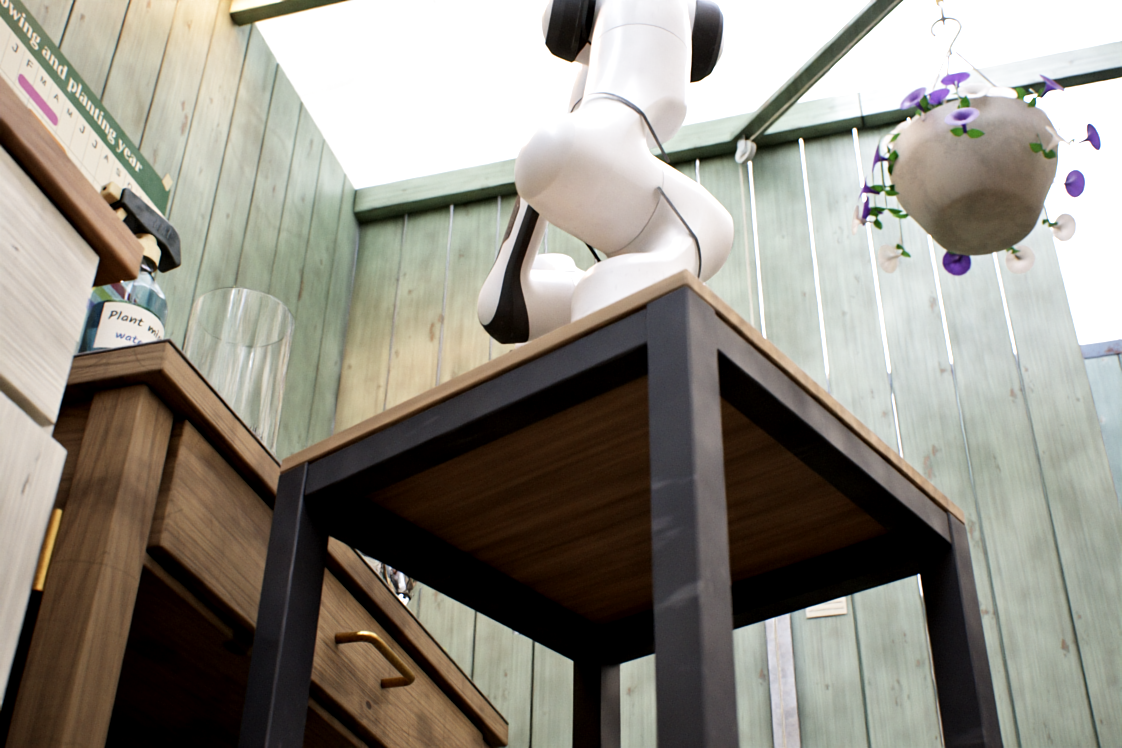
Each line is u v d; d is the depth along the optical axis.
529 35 2.939
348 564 1.411
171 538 1.111
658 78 1.423
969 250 2.291
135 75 2.369
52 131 2.098
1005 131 2.182
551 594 1.367
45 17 2.130
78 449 1.120
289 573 1.104
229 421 1.210
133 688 1.300
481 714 1.738
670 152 3.069
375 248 3.219
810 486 1.185
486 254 3.108
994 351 2.598
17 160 0.968
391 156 3.223
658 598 0.844
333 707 1.373
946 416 2.551
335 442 1.148
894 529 1.176
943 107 2.222
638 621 1.391
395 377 2.981
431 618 2.621
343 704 1.378
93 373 1.132
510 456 1.152
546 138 1.326
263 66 2.886
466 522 1.247
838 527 1.245
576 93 1.717
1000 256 2.714
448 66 2.999
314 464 1.156
